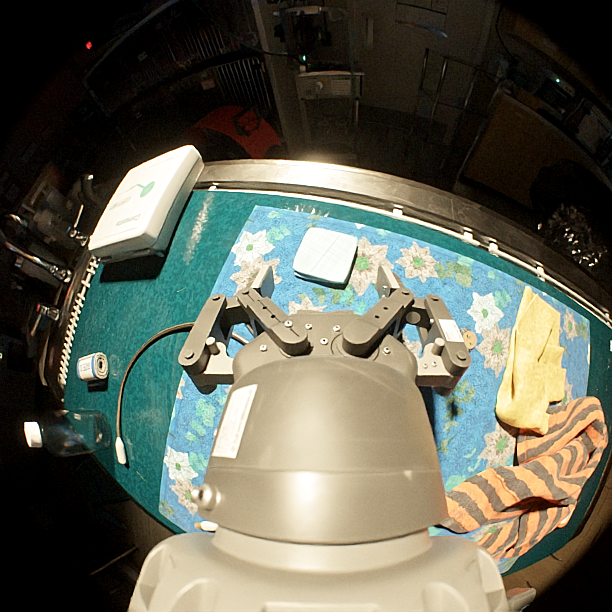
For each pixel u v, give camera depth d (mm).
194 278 224
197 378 89
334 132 1435
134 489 154
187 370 85
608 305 182
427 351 99
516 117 607
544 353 156
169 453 168
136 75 558
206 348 96
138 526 780
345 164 1493
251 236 227
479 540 106
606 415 107
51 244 288
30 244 180
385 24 581
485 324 180
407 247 209
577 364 147
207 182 315
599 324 155
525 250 232
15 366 770
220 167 322
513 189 1137
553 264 222
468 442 151
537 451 112
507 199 1320
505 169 1026
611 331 145
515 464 132
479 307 185
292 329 92
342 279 196
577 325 161
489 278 192
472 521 108
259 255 219
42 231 217
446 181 1395
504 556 77
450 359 84
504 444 143
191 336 98
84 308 238
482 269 196
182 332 208
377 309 106
